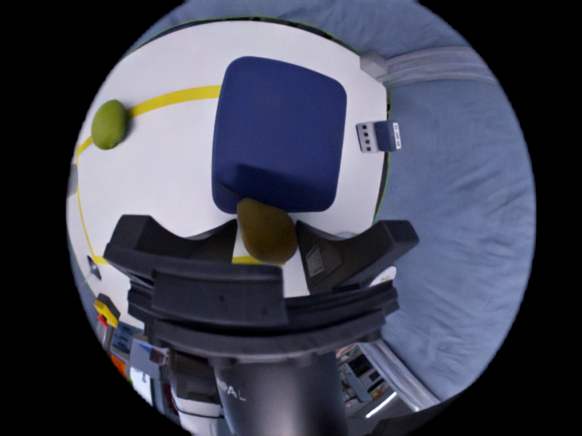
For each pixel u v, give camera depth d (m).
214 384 0.071
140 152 0.083
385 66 0.127
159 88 0.063
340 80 0.150
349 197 0.228
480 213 0.084
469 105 0.054
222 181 0.143
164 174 0.111
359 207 0.246
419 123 0.150
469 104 0.053
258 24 0.071
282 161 0.163
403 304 0.203
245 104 0.122
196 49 0.060
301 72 0.127
